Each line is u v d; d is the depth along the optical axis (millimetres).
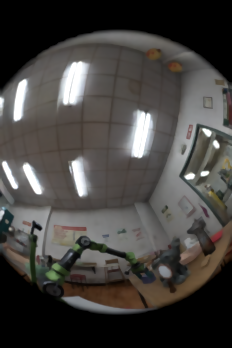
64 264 122
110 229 2328
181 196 1837
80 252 220
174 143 2031
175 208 1999
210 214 849
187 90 898
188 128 1430
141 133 1758
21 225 1146
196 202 1323
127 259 304
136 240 2022
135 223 2594
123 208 3153
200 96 657
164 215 2433
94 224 2403
